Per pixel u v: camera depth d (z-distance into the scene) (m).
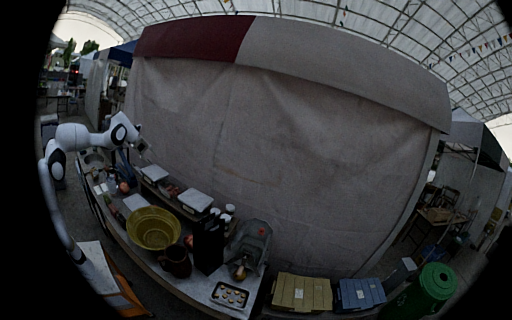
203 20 0.910
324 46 0.787
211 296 0.319
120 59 2.229
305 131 0.848
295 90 0.894
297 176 0.902
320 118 0.874
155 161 1.068
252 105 0.909
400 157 0.786
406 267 0.576
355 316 0.358
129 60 2.548
